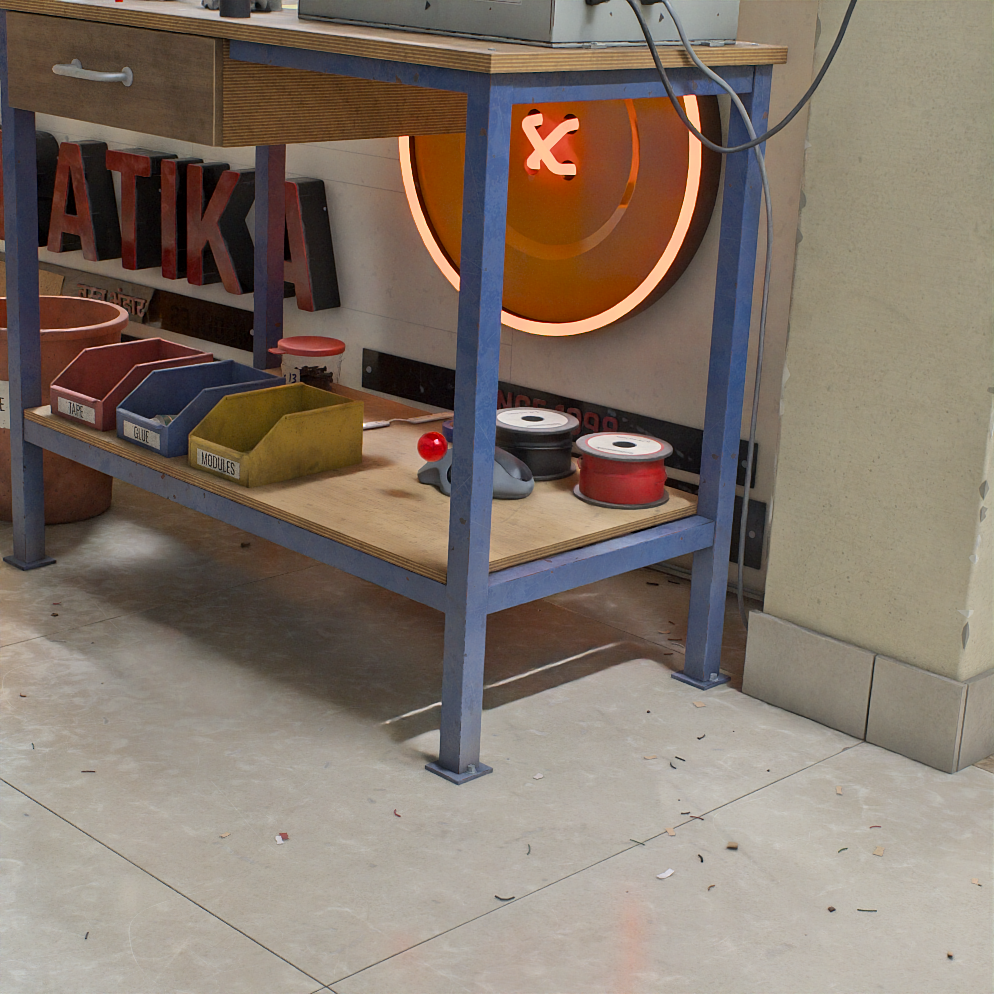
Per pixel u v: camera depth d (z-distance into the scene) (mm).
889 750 2058
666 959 1623
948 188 1896
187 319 3083
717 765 2000
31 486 2453
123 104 2126
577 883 1743
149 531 2640
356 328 2851
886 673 2041
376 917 1667
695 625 2196
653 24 1900
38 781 1888
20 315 2381
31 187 2348
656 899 1721
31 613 2321
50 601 2363
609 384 2570
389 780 1928
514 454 2221
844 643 2079
